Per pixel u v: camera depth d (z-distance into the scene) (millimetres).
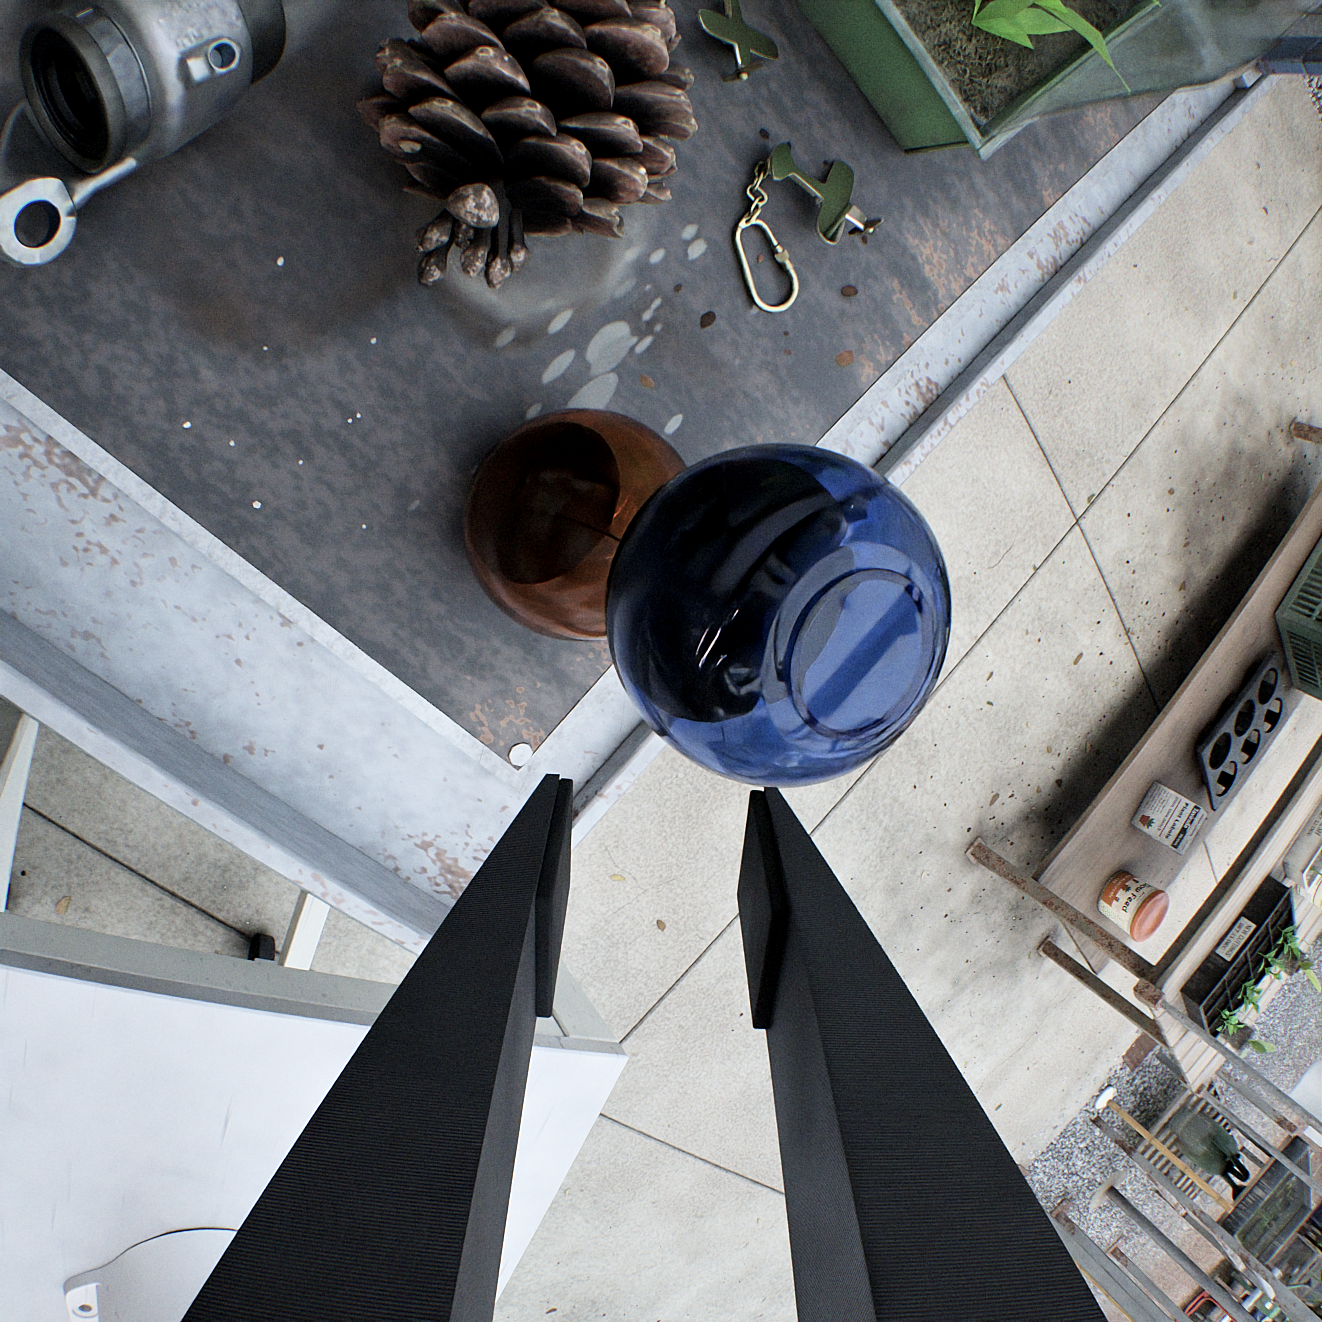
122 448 303
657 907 1604
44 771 1059
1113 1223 3668
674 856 1569
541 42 217
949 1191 71
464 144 244
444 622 396
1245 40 396
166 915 1224
